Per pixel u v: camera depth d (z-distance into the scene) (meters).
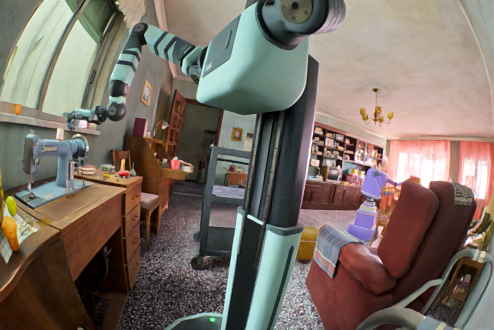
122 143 1.727
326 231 1.170
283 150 0.451
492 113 0.893
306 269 1.662
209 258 1.644
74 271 0.336
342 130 4.728
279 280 0.442
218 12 1.687
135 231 1.014
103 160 1.334
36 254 0.157
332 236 1.071
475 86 0.995
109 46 1.074
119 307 0.679
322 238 1.155
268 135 0.497
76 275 0.341
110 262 0.787
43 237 0.215
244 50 0.299
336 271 0.919
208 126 5.785
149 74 2.114
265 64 0.301
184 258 1.545
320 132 4.578
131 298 0.860
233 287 0.543
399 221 0.621
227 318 0.551
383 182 2.521
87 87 1.015
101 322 0.460
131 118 1.863
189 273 1.337
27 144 0.286
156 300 0.930
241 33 0.307
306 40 0.355
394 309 0.148
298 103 0.435
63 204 0.413
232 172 3.786
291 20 0.241
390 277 0.582
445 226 0.487
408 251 0.521
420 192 0.536
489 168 1.670
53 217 0.314
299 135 0.437
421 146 4.279
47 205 0.349
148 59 1.907
